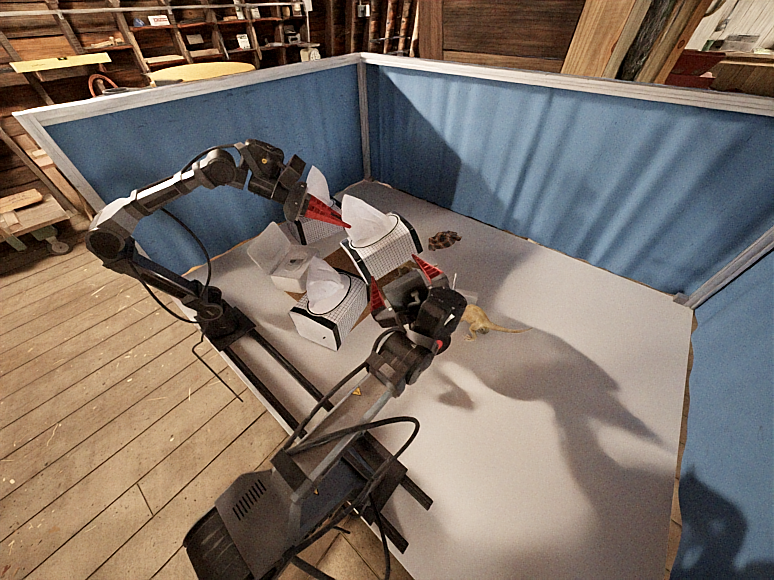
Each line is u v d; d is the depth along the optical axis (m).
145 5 2.518
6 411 1.486
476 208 1.321
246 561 0.248
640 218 0.937
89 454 1.340
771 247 0.755
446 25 1.257
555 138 0.964
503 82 0.972
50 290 2.104
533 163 1.057
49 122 0.665
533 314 0.947
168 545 1.113
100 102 0.711
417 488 0.601
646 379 0.784
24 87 2.273
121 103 0.745
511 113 1.007
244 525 0.263
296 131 1.198
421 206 1.439
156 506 1.199
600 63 1.023
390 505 0.598
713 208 0.814
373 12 4.353
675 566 0.523
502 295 1.009
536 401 0.746
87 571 1.065
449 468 0.643
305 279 1.010
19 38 2.141
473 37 1.220
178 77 1.308
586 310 0.956
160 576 1.053
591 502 0.597
